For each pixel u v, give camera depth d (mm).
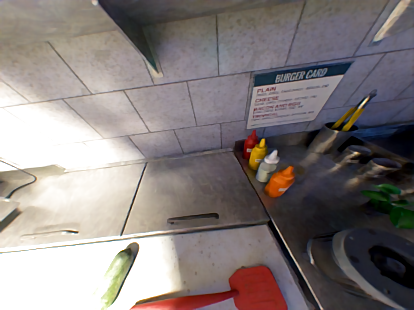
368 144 526
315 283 288
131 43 220
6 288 346
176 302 271
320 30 336
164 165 621
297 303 269
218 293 279
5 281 359
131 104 451
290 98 479
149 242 395
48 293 328
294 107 512
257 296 274
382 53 390
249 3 254
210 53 354
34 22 200
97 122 496
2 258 408
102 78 380
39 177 729
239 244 363
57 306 307
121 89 409
